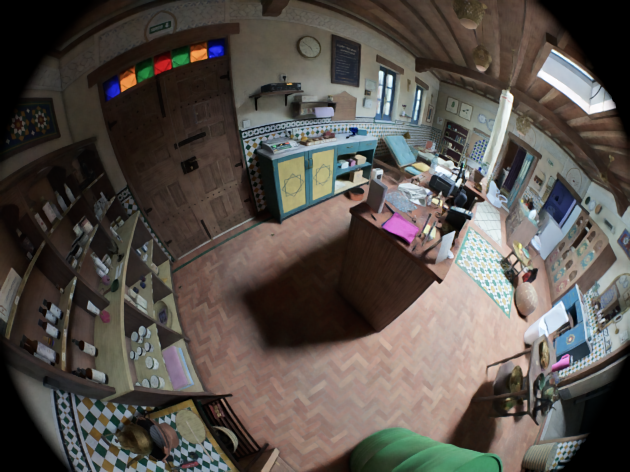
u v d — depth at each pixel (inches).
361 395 37.87
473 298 55.60
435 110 136.32
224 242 79.05
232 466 10.68
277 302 59.68
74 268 9.80
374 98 83.93
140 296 32.80
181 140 43.62
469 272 65.32
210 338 48.53
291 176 72.50
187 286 61.71
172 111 33.59
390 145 102.34
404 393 36.22
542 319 25.17
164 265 62.76
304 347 49.21
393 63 66.29
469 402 26.22
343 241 79.33
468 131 112.52
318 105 69.70
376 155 124.93
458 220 31.02
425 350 45.11
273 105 57.88
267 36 30.73
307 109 63.58
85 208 15.36
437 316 53.06
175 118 36.28
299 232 83.16
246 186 77.04
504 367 23.72
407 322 53.11
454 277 64.23
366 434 28.30
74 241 12.08
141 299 32.78
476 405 23.95
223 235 82.31
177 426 13.79
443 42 29.92
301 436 28.86
